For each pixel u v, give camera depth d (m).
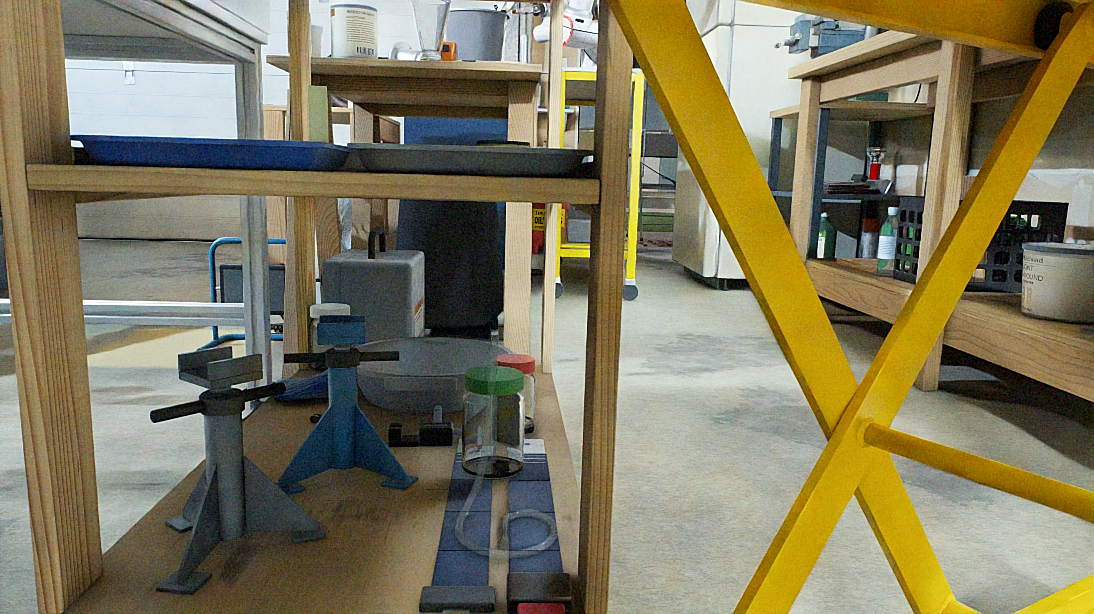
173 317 1.608
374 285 1.507
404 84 1.964
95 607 0.615
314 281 1.385
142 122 5.056
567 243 3.320
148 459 1.360
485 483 0.878
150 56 1.516
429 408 1.124
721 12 3.377
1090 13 0.515
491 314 2.368
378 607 0.626
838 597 0.969
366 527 0.766
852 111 2.994
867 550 1.095
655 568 1.029
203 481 0.733
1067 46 0.509
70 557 0.614
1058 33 0.514
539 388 1.280
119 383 1.824
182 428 1.525
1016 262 2.262
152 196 0.744
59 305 0.592
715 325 2.750
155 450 1.403
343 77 1.954
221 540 0.704
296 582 0.661
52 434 0.586
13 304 0.562
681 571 1.023
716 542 1.107
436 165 0.598
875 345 2.484
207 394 0.689
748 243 0.397
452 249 2.293
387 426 1.070
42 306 0.571
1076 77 0.521
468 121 3.146
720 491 1.288
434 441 0.994
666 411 1.721
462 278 2.324
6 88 0.537
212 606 0.621
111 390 1.766
